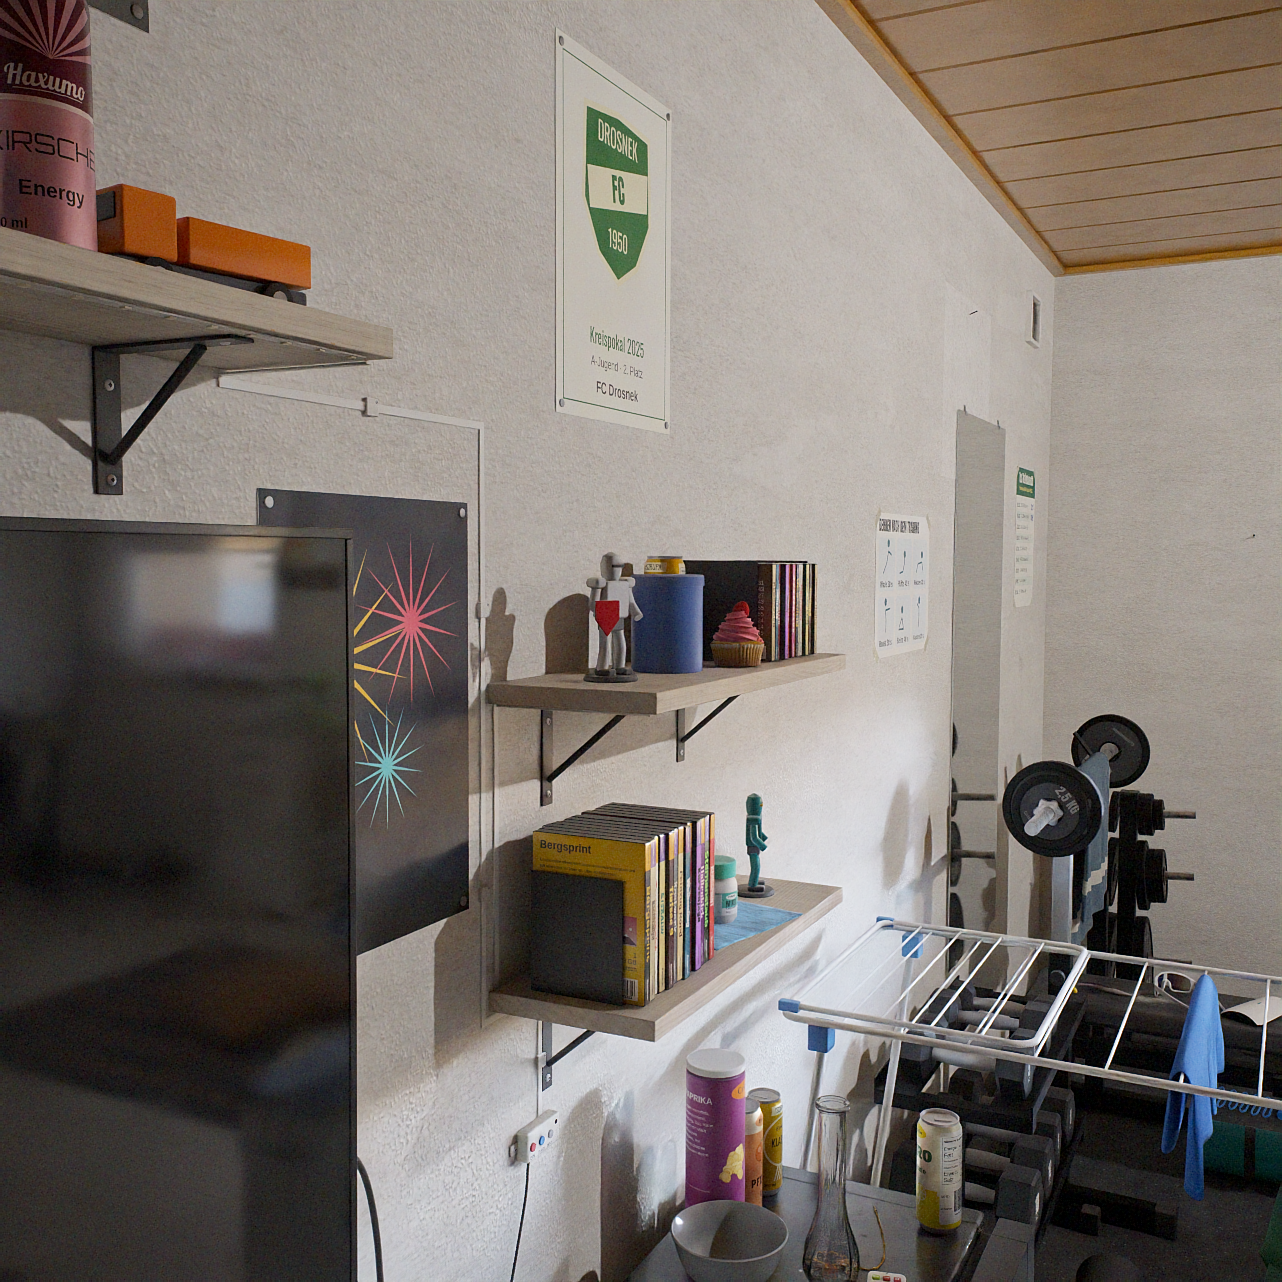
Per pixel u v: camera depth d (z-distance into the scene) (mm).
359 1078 1202
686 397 1787
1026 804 2906
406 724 1243
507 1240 1443
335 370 1139
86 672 782
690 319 1790
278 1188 947
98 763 792
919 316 2841
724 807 1954
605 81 1552
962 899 3375
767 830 2119
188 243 855
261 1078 927
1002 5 2259
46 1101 768
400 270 1216
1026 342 3919
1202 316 4115
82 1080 790
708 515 1866
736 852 2002
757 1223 1619
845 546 2435
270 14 1058
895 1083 2559
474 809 1355
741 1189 1663
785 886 1834
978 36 2390
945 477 3097
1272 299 4026
